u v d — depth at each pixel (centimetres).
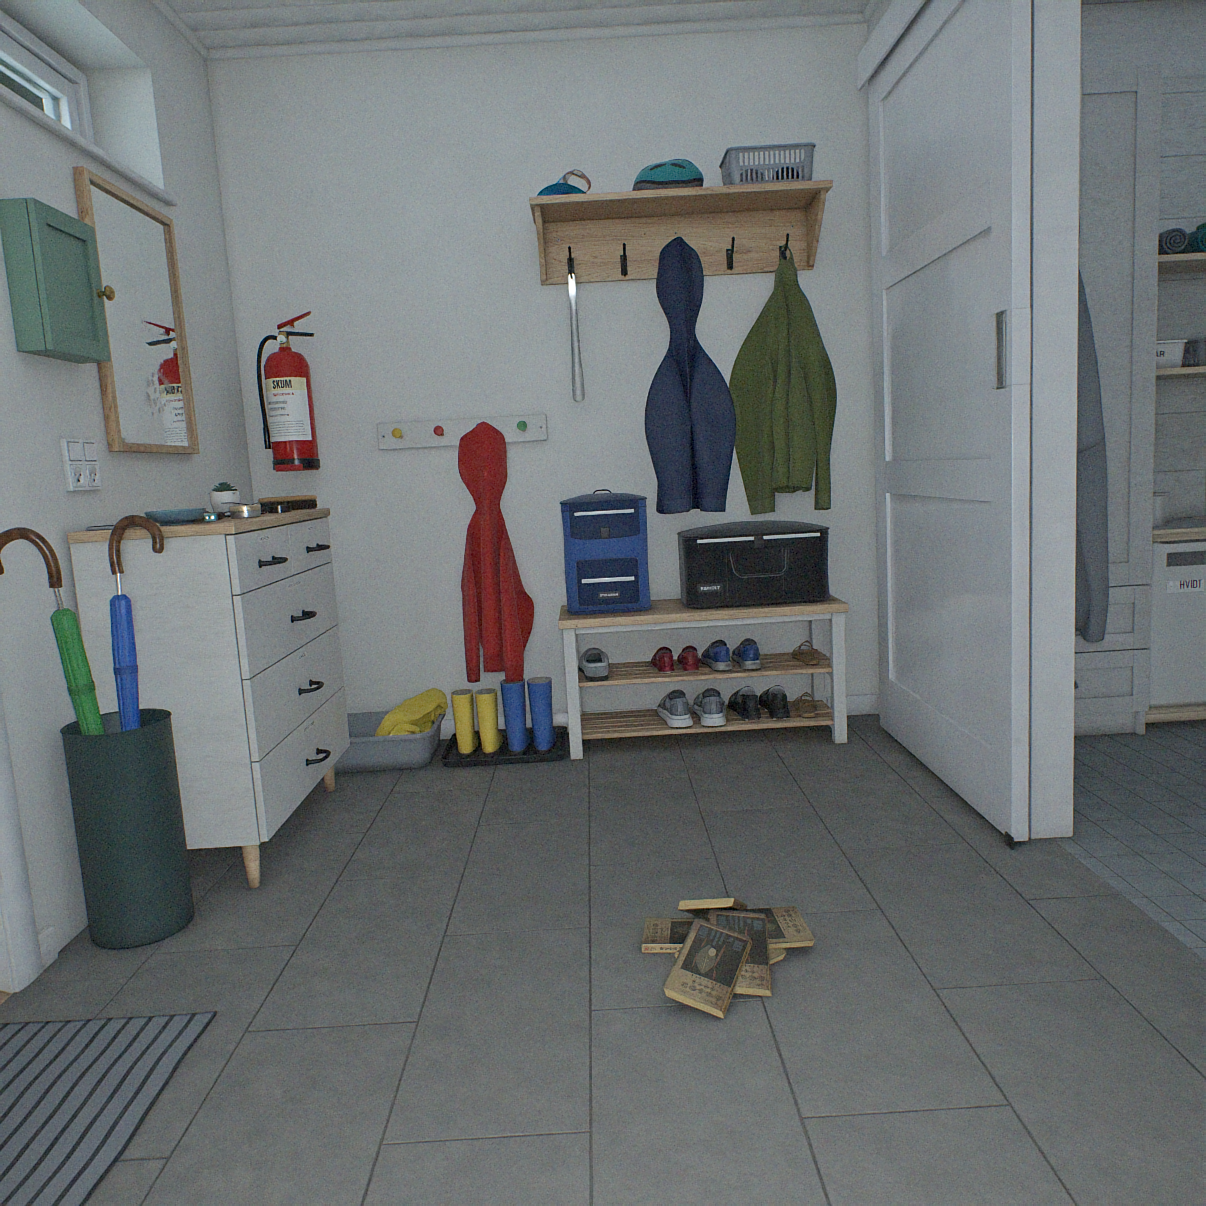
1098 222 274.0
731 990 162.3
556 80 308.5
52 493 203.7
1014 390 205.6
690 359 312.2
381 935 194.8
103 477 225.5
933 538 261.2
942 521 253.8
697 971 164.9
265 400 320.9
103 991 179.3
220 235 309.4
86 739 189.0
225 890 221.0
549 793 274.4
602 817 253.1
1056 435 210.5
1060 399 209.5
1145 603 288.6
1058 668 217.7
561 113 309.9
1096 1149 124.8
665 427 307.6
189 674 210.5
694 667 308.2
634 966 177.0
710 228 313.5
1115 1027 150.3
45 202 207.7
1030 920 185.5
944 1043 148.8
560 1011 163.8
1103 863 208.5
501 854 232.5
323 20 288.8
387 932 195.9
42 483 200.2
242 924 203.4
